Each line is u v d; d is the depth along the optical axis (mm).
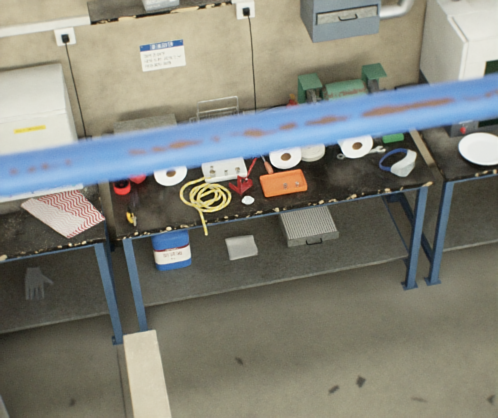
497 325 4538
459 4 4192
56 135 3965
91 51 4205
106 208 4907
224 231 4850
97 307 4499
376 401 4242
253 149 534
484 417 4155
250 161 4317
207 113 4600
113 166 522
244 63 4432
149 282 4606
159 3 3912
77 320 4675
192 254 4736
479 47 4025
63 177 520
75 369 4449
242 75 4480
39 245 3967
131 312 4698
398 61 4623
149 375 2593
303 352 4466
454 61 4143
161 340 4557
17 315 4483
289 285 4788
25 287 4604
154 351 2654
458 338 4489
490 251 4905
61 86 4030
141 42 4228
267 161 4312
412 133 4993
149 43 4241
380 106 541
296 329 4572
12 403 4319
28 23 4026
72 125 4224
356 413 4199
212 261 4694
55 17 4045
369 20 4117
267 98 4613
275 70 4501
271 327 4588
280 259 4684
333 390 4297
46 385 4387
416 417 4170
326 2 4003
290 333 4555
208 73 4429
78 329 4631
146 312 4694
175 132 528
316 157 4293
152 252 4759
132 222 4013
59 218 4082
